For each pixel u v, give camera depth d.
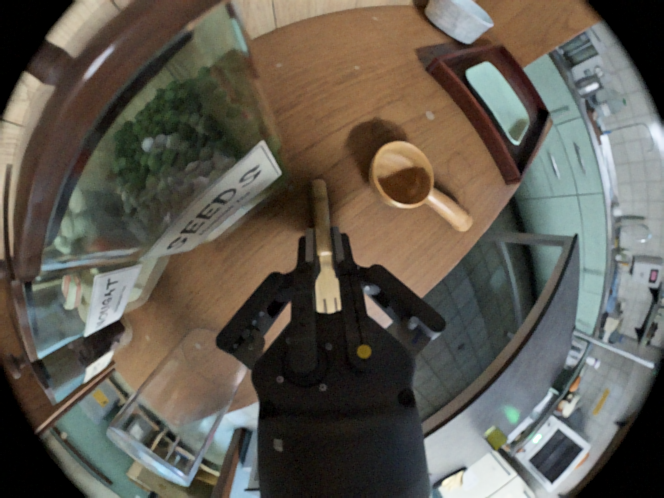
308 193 0.164
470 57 0.162
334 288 0.166
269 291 0.105
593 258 0.451
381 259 0.175
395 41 0.157
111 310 0.088
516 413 0.422
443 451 0.353
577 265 0.371
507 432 0.461
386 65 0.160
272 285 0.108
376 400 0.062
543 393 0.480
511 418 0.420
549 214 0.747
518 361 0.339
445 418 0.349
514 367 0.339
